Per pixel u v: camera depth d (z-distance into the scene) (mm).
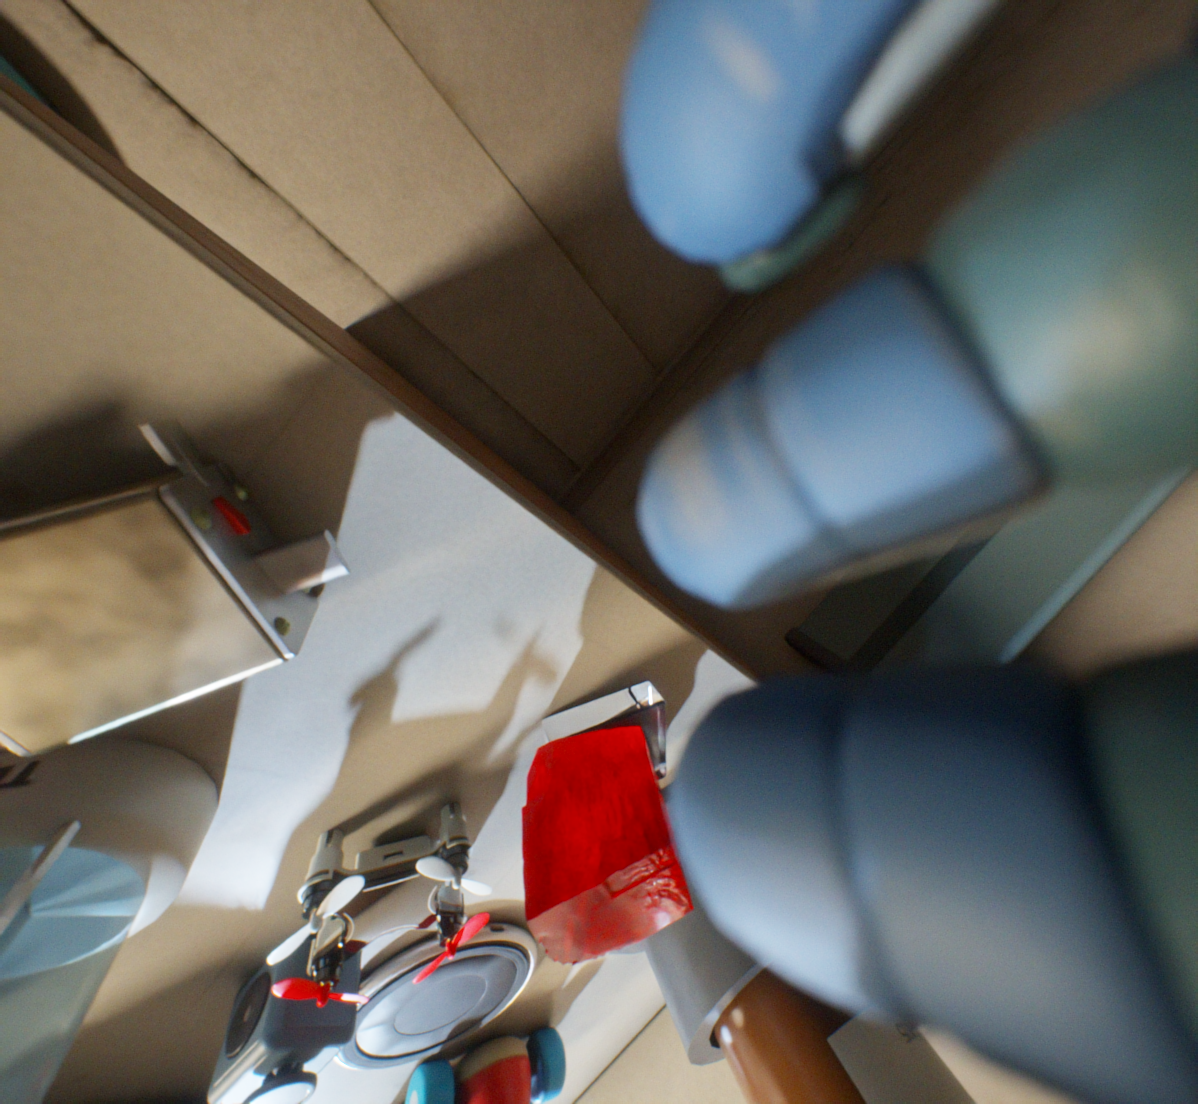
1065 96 641
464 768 164
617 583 158
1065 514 338
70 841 95
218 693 118
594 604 157
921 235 693
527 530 136
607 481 983
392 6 665
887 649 371
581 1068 326
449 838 154
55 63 570
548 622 153
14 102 86
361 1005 184
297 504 108
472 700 153
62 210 76
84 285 81
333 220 734
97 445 90
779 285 937
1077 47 686
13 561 71
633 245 933
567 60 771
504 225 830
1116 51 620
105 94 595
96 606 77
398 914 151
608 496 938
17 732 80
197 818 118
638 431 1006
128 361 87
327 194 719
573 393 1008
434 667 142
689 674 194
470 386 916
